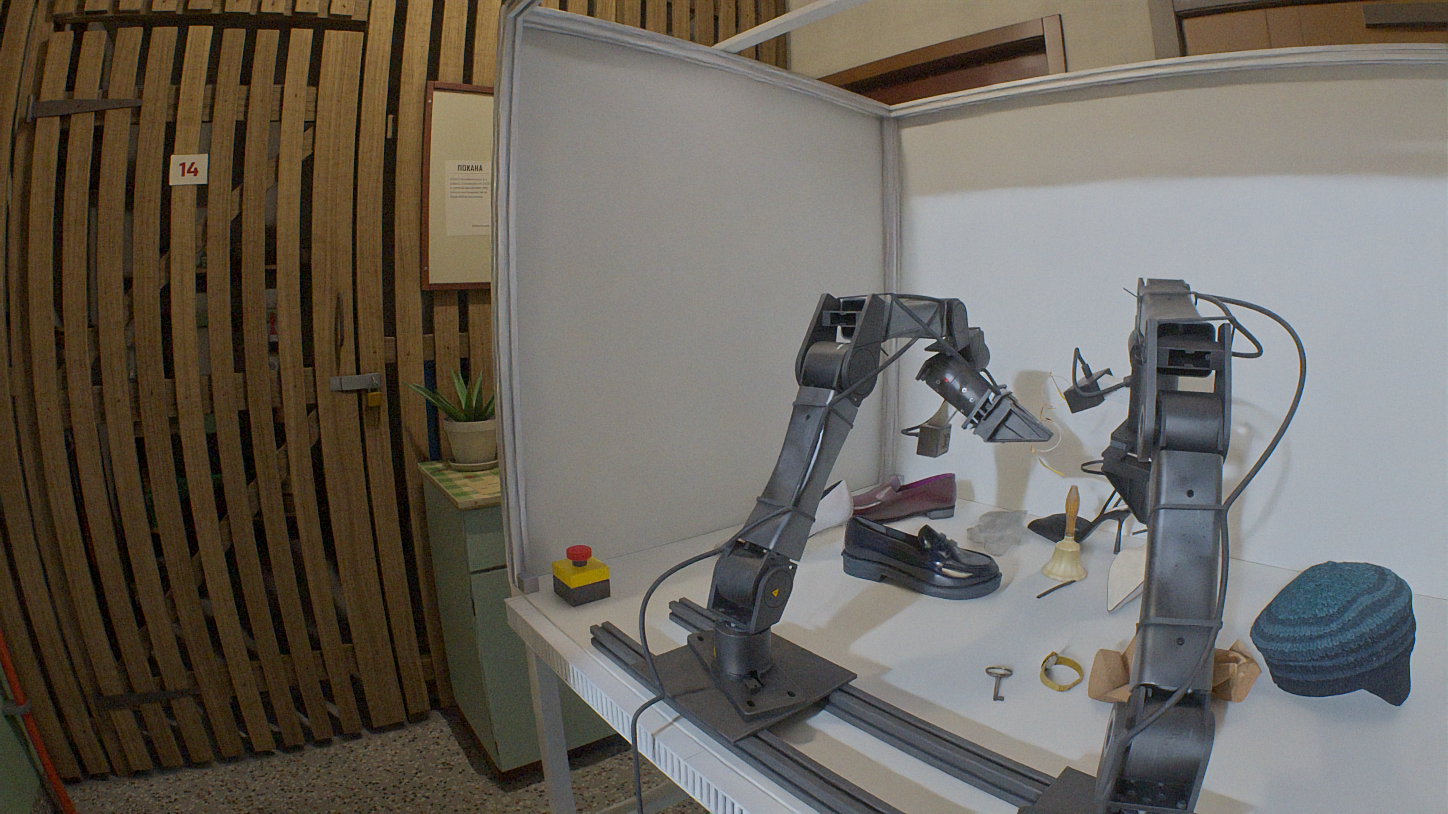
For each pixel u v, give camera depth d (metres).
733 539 0.716
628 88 1.092
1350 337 0.803
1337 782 0.399
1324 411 0.851
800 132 1.364
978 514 1.375
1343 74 0.733
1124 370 1.165
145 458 2.732
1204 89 0.954
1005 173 1.327
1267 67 0.840
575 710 1.573
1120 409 1.178
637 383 1.171
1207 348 0.469
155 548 2.777
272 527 1.448
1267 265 0.916
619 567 1.127
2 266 0.942
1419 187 0.662
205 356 2.984
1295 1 1.001
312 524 1.516
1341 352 0.819
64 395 1.092
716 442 1.299
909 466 1.610
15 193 0.950
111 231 1.122
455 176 1.659
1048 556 1.110
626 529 1.184
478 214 1.714
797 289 1.400
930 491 1.346
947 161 1.439
